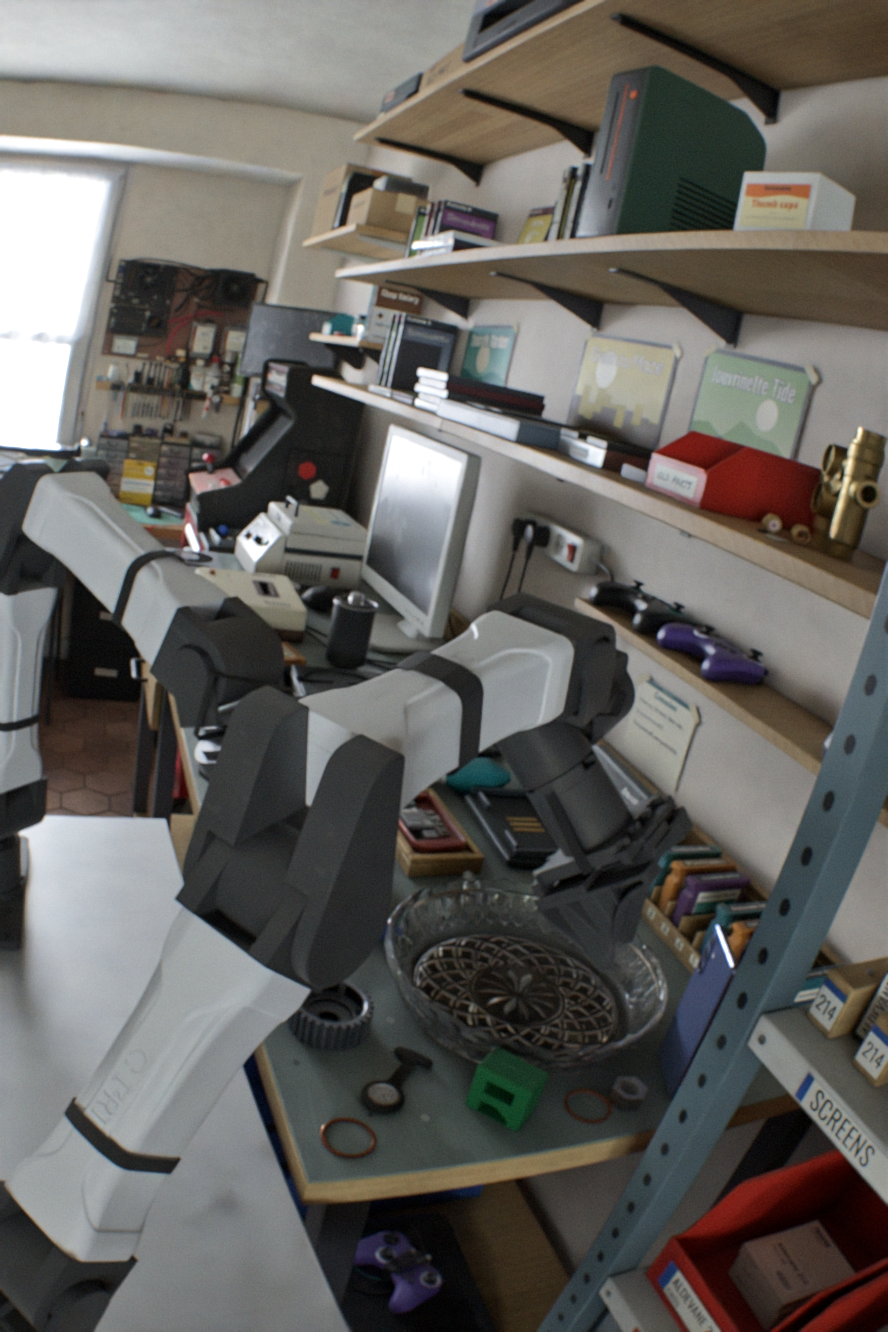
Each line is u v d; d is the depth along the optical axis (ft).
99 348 10.993
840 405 3.273
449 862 3.529
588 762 2.109
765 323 3.686
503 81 4.424
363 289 9.606
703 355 4.093
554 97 4.530
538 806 2.103
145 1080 1.311
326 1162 2.063
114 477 11.695
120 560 2.118
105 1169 1.253
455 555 5.539
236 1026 1.372
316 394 8.109
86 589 10.718
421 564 5.843
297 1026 2.491
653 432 4.472
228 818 1.452
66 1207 1.225
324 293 10.691
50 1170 1.267
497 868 3.686
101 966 2.656
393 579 6.243
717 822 3.855
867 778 1.650
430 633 5.677
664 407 4.388
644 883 1.941
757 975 1.846
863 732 1.645
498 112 5.086
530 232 5.684
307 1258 1.817
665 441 4.384
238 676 2.017
